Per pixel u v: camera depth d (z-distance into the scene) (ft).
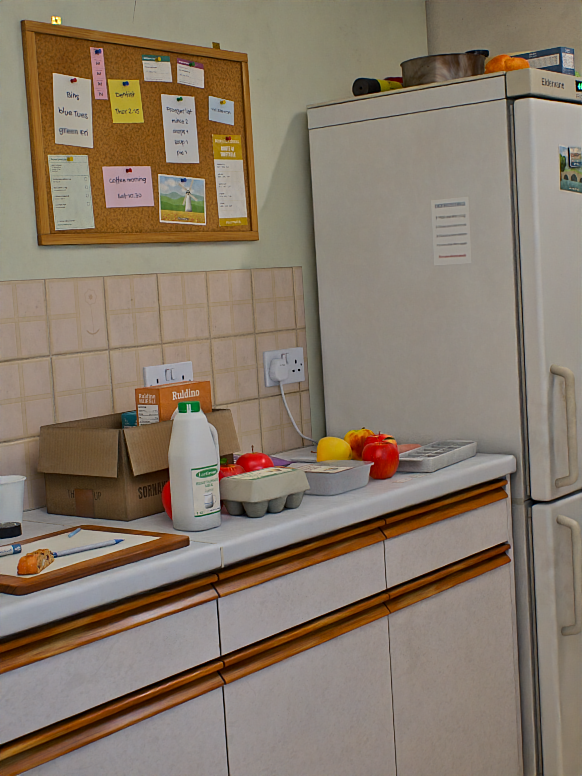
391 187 9.641
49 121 8.129
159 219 8.913
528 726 9.366
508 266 9.066
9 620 5.581
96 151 8.446
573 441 8.996
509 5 11.075
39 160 8.043
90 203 8.405
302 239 10.232
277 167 9.978
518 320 9.108
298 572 7.266
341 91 10.628
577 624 9.121
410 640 8.179
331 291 10.117
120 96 8.608
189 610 6.560
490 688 8.985
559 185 9.138
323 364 10.248
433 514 8.405
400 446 9.432
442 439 9.586
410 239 9.580
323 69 10.432
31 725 5.752
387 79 10.564
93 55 8.415
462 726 8.691
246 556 6.827
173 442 7.038
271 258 9.929
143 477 7.535
